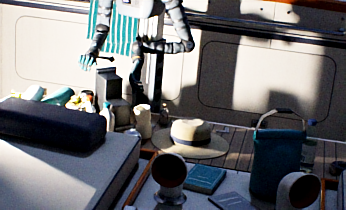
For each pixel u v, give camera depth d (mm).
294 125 4367
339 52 4162
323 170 2987
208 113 4459
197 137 3049
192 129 3046
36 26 4503
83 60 3356
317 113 4305
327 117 4306
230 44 4277
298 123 4357
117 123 3209
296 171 2664
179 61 4380
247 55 4277
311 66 4218
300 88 4276
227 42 4281
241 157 3044
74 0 4325
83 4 4395
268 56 4253
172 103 4487
